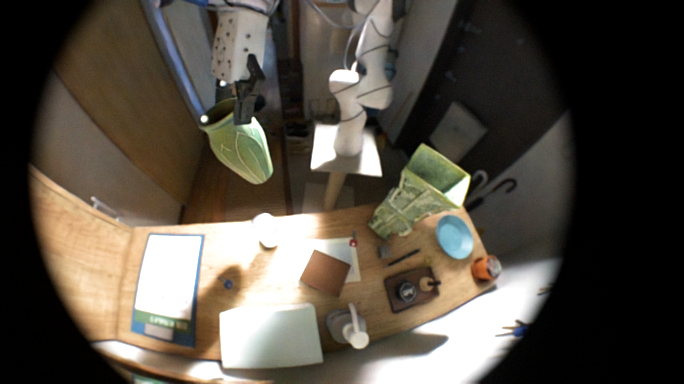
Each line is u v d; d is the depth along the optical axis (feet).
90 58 1.666
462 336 0.658
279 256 1.482
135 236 1.506
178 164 4.712
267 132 7.041
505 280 1.095
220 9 0.553
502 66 2.144
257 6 0.579
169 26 3.920
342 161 2.714
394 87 5.564
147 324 0.981
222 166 5.980
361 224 1.657
